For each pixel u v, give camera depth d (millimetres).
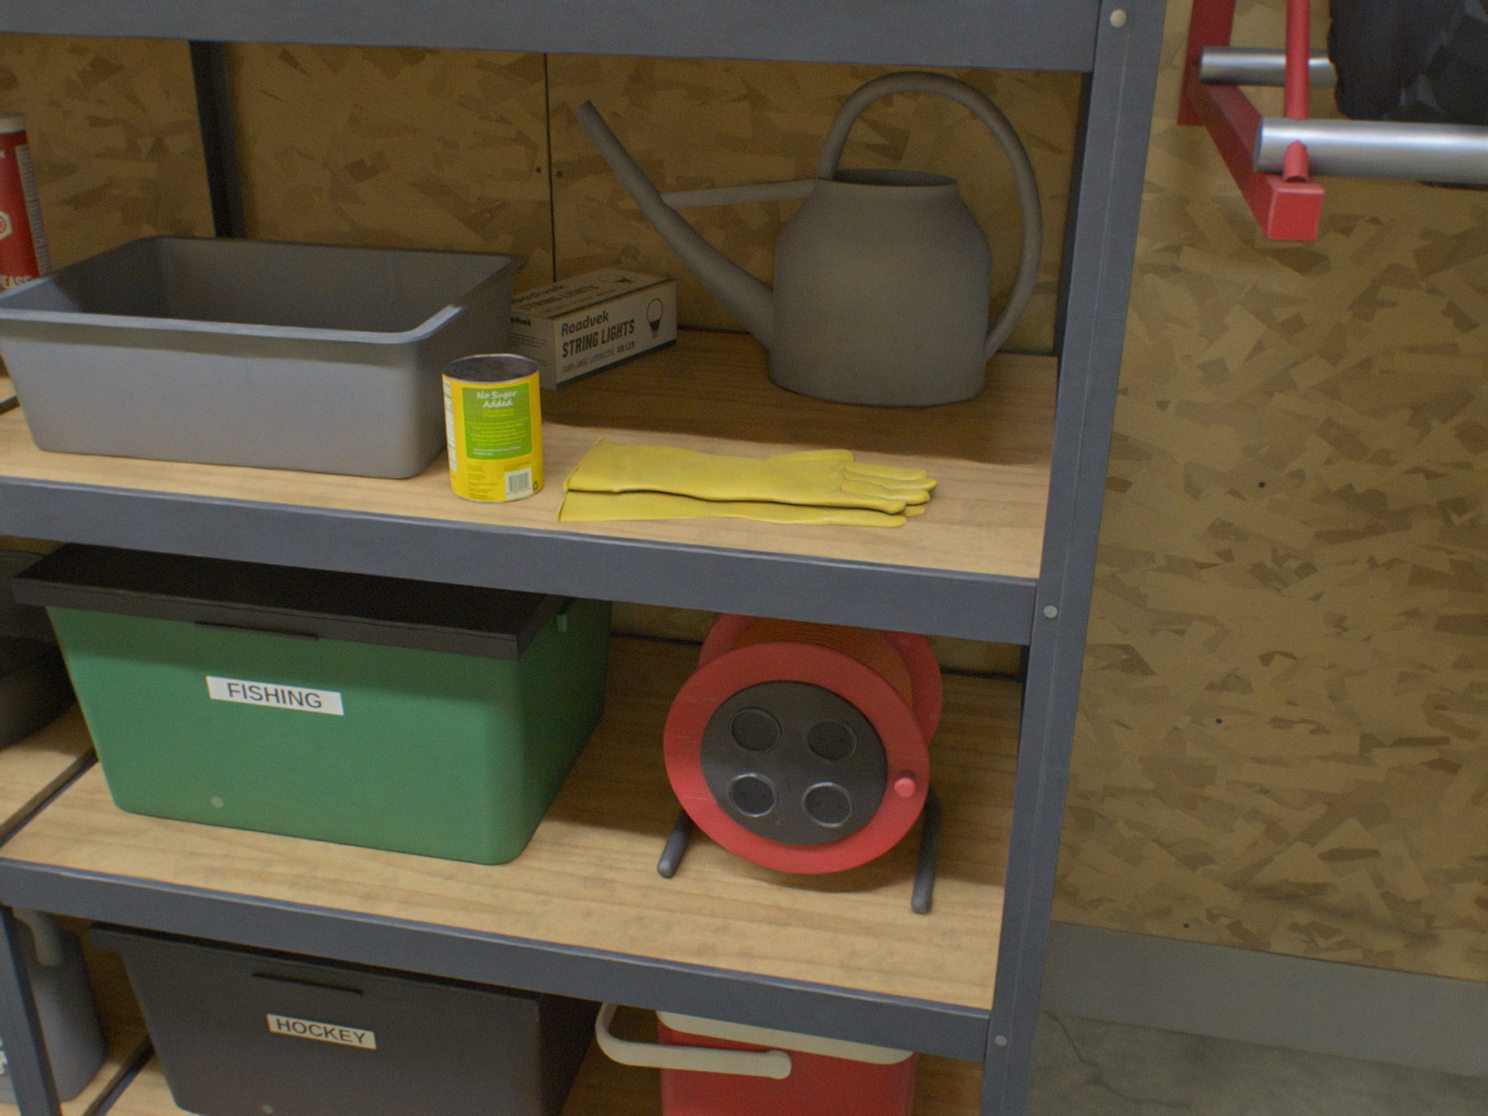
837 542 1104
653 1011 1780
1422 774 1704
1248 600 1662
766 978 1247
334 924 1320
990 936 1302
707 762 1292
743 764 1285
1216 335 1548
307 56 1633
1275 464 1592
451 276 1398
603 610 1550
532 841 1423
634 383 1454
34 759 1545
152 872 1371
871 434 1325
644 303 1511
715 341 1593
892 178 1417
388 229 1697
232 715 1359
